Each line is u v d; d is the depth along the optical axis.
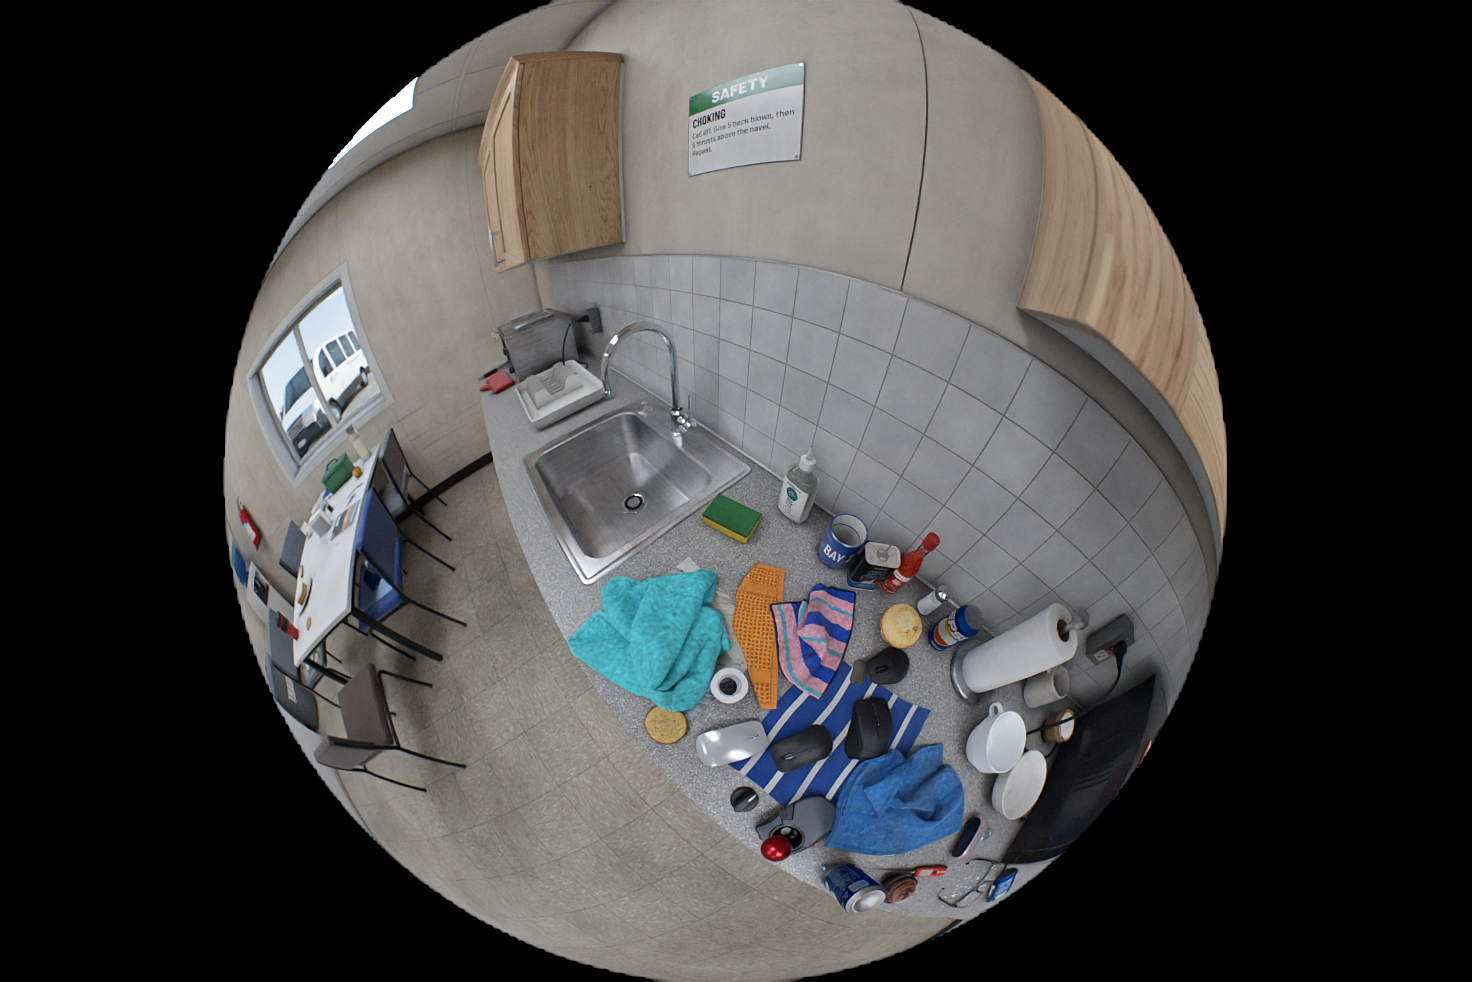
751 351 0.605
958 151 0.132
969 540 0.413
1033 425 0.257
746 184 0.373
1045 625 0.225
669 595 0.489
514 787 0.597
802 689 0.395
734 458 0.797
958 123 0.098
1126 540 0.148
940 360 0.333
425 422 1.452
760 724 0.355
